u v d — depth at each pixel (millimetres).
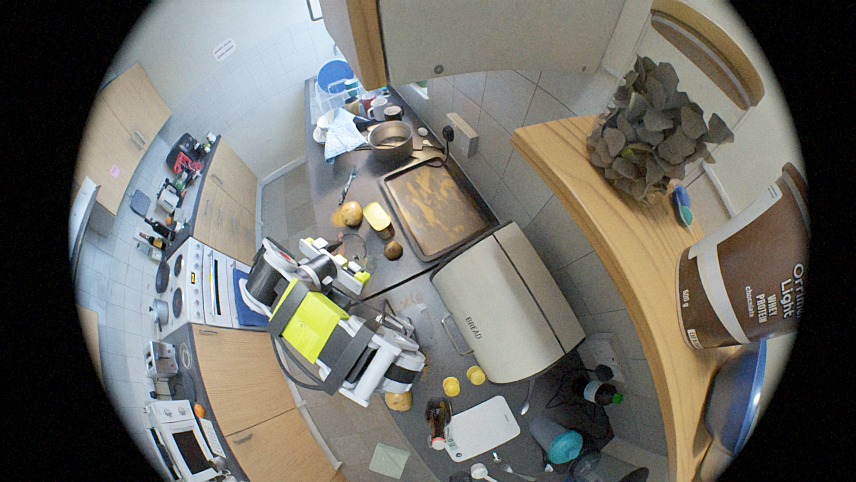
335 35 169
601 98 204
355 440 955
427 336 532
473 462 362
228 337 712
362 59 101
